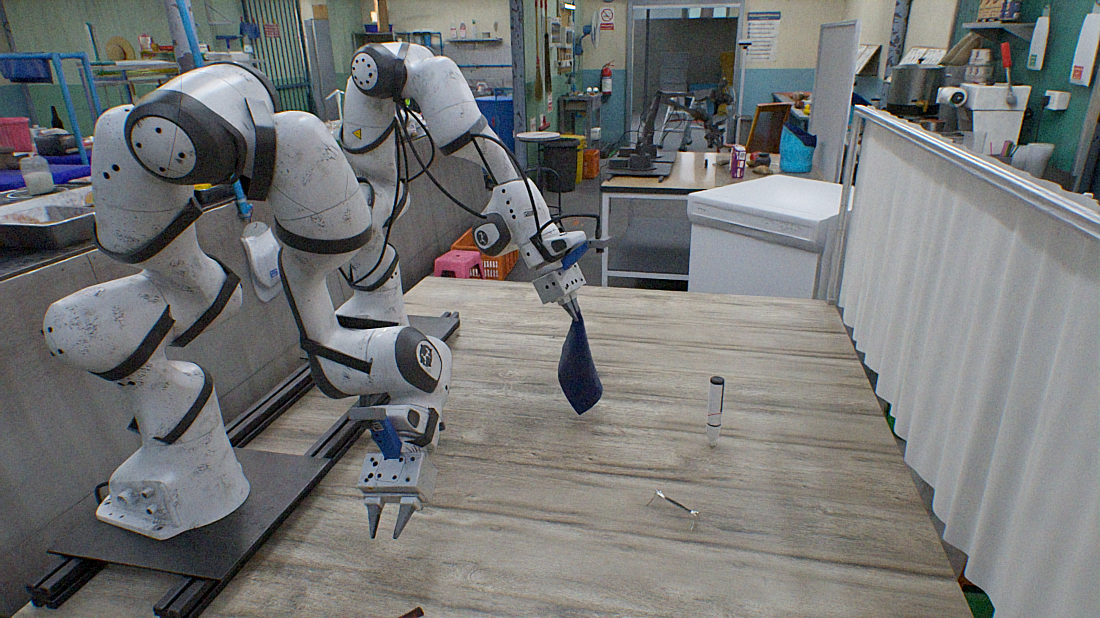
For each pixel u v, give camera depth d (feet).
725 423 4.484
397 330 3.134
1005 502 2.940
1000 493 2.955
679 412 4.624
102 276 6.631
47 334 2.802
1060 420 2.465
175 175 2.390
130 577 3.251
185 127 2.301
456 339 5.807
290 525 3.588
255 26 23.430
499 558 3.339
